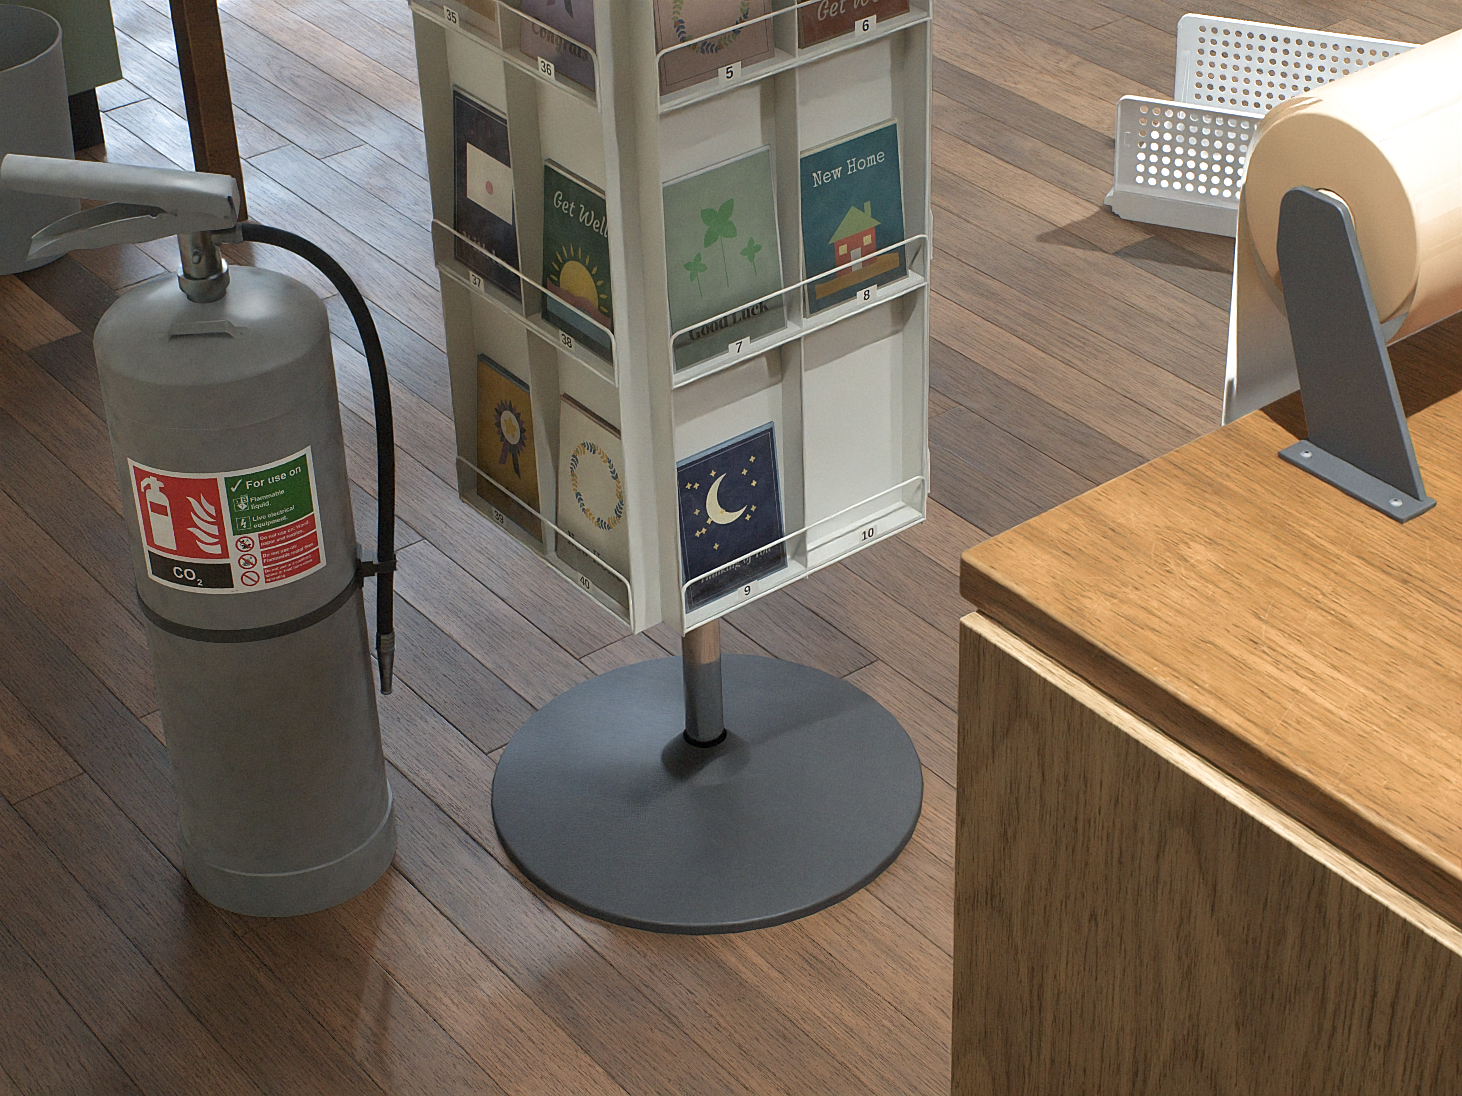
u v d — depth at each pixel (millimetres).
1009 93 4093
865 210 2289
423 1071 2413
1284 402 1551
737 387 2306
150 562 2394
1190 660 1349
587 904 2573
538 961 2527
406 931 2568
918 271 2353
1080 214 3754
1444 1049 1244
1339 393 1473
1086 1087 1506
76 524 3177
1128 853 1390
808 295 2283
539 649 2940
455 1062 2421
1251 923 1327
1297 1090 1347
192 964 2539
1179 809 1341
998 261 3647
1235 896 1330
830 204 2263
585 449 2351
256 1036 2456
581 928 2563
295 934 2569
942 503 3156
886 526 2469
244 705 2452
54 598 3051
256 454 2313
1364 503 1460
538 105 2218
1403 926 1235
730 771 2678
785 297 2283
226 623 2401
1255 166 1484
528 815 2678
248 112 4123
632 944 2542
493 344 2441
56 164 2254
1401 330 1449
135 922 2591
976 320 3515
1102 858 1410
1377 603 1384
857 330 2368
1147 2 4366
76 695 2898
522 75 2196
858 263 2305
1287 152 1460
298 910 2587
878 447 2453
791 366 2314
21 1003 2502
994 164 3893
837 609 2985
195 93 3685
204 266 2294
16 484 3255
